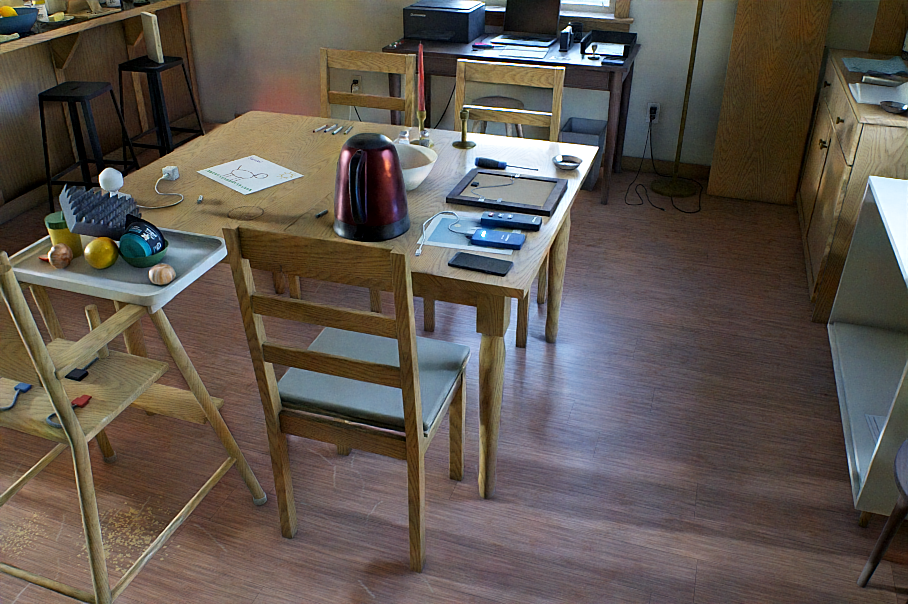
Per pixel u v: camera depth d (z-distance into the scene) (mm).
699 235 3850
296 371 2025
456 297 1957
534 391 2730
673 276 3474
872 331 2785
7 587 1973
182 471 2366
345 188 1979
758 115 4101
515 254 1959
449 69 4099
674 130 4443
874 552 1918
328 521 2194
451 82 4737
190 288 3363
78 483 1630
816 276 3073
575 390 2736
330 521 2194
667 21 4173
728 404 2666
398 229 2041
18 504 2233
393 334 1648
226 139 2740
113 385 1807
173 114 5144
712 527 2175
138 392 1797
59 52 4061
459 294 1949
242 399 2682
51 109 4151
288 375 2010
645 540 2135
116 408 1733
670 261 3602
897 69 3254
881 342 2721
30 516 2193
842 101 3111
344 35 4811
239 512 2221
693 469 2383
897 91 2977
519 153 2616
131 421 2573
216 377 2794
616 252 3680
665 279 3449
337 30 4810
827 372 2831
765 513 2220
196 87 5315
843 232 2927
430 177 2419
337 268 1592
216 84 5278
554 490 2305
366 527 2175
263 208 2206
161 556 2075
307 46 4927
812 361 2893
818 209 3327
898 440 1930
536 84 2881
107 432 2522
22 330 1428
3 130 3876
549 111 4628
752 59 4032
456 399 2182
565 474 2365
